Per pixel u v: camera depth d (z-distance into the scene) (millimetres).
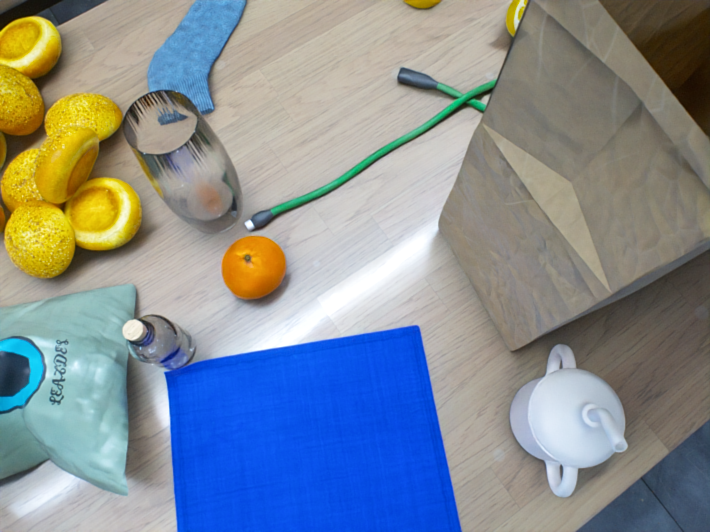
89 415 420
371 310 503
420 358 488
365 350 490
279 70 585
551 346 492
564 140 296
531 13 253
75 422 415
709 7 356
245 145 557
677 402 476
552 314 365
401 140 549
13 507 451
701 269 514
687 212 221
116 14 609
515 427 449
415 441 466
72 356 434
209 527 445
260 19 606
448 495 452
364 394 478
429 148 555
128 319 487
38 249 472
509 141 336
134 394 480
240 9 603
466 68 585
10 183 508
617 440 333
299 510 449
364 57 589
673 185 227
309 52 592
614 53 214
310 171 547
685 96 484
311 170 547
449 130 561
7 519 449
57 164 456
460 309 503
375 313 502
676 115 199
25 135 562
